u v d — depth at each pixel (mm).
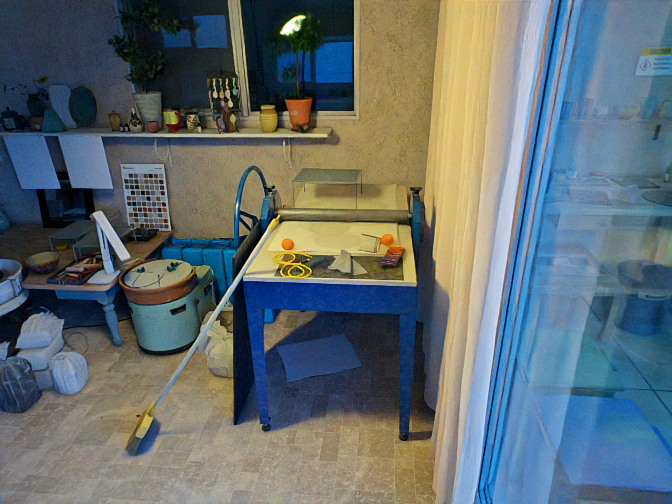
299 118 2956
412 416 2380
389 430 2298
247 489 2015
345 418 2376
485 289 1242
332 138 3149
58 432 2336
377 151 3155
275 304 1978
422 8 2762
